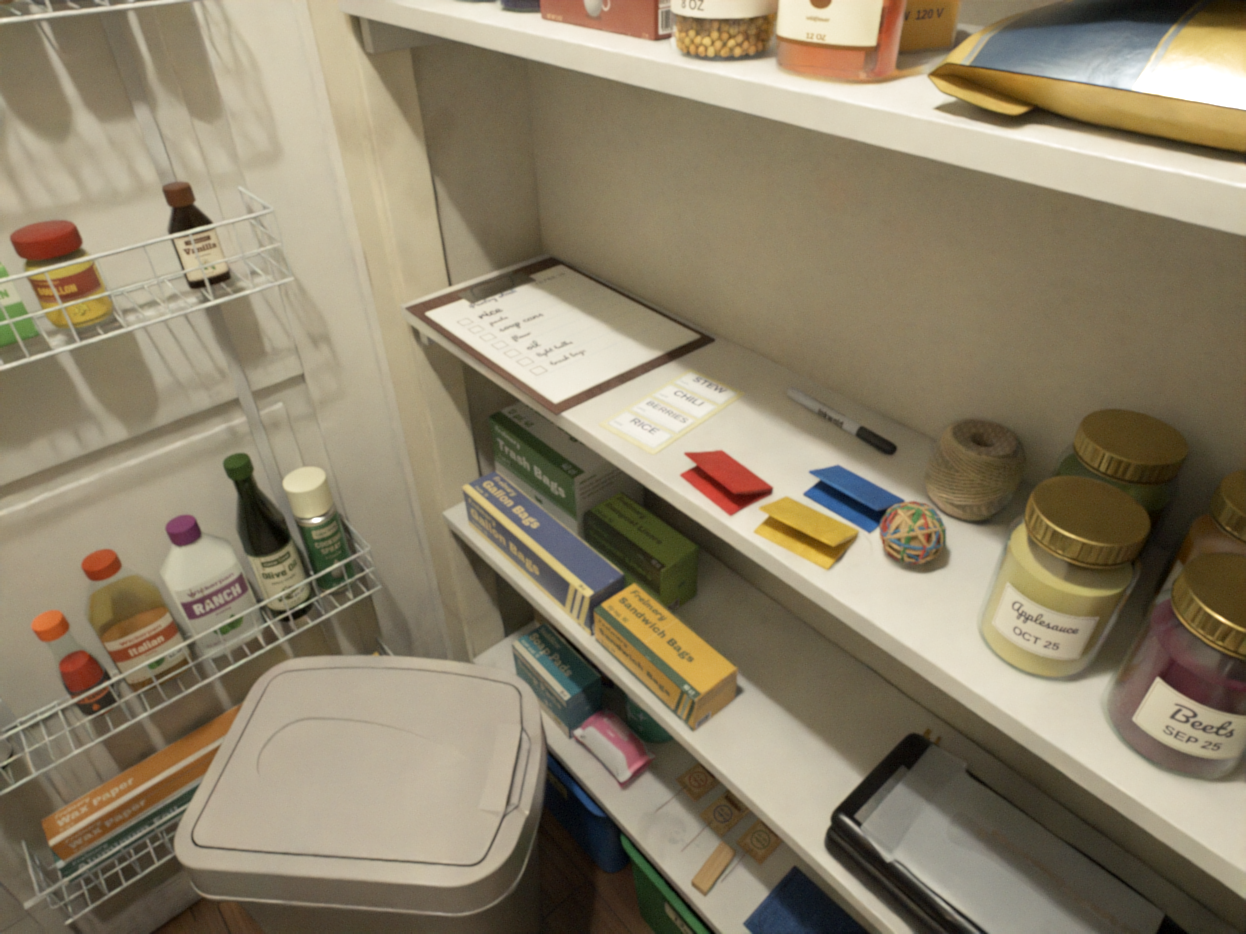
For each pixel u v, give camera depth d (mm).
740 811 1217
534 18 667
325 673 1073
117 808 1149
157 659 1029
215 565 1056
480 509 1159
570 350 925
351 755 973
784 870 1153
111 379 945
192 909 1419
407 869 865
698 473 744
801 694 971
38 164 815
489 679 1065
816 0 454
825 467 728
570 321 981
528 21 657
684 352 920
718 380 876
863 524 685
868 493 694
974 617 606
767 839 1183
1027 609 532
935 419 776
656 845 1185
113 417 965
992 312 688
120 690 1140
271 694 1057
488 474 1200
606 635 1007
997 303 681
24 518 955
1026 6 574
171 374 987
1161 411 618
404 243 1006
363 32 857
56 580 1012
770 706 958
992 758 899
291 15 899
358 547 1236
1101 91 365
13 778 1093
